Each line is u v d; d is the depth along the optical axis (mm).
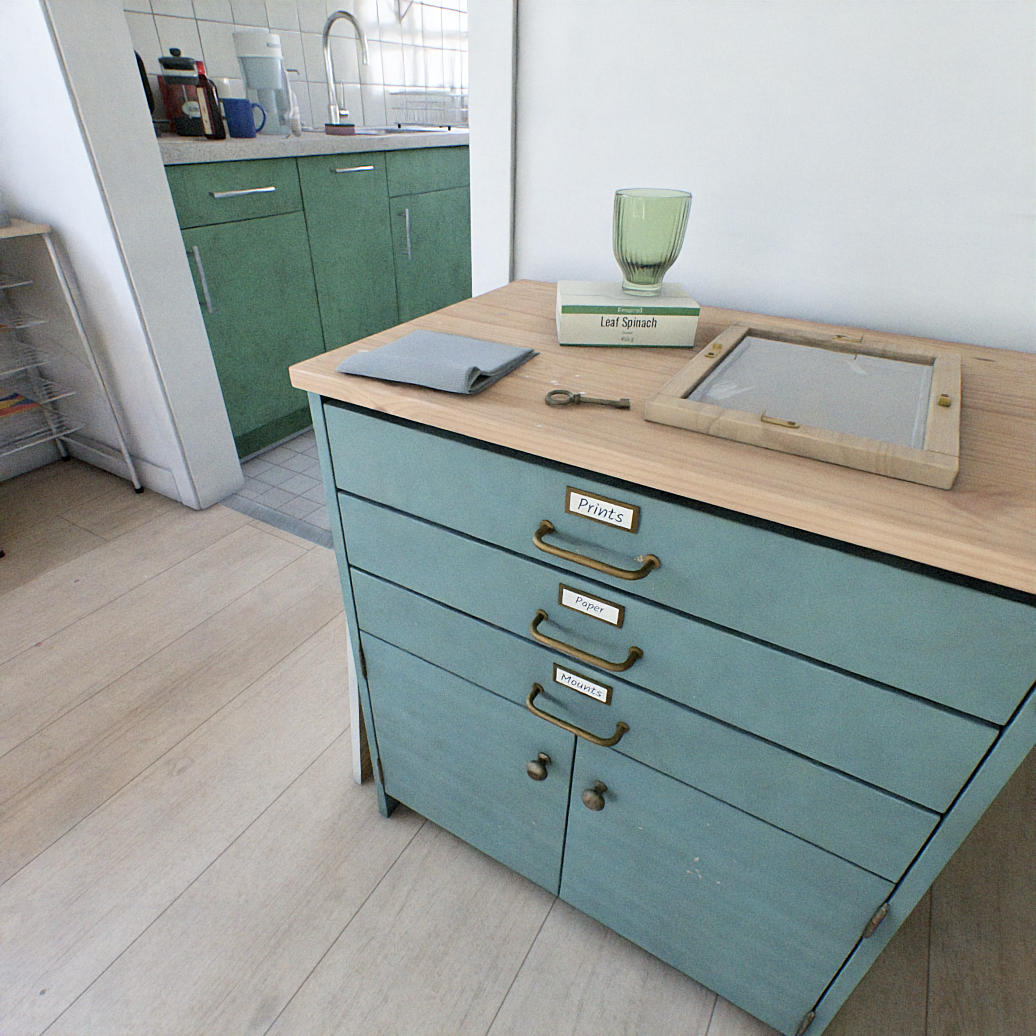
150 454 1870
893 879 566
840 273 772
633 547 538
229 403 1930
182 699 1277
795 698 526
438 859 1015
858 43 668
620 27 768
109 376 1776
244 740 1197
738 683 550
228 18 2156
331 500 725
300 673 1339
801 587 476
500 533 611
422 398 573
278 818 1069
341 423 653
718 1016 847
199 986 867
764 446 497
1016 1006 863
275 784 1122
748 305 842
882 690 483
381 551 723
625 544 541
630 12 756
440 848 1030
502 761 803
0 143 1518
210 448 1821
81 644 1401
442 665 770
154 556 1672
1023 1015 855
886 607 449
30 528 1772
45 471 2040
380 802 1055
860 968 644
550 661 663
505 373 624
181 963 890
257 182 1795
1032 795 1127
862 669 482
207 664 1357
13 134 1476
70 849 1021
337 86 2601
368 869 1000
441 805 947
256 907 952
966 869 1016
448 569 677
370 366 604
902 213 715
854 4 656
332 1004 852
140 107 1411
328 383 617
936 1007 860
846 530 426
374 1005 851
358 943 913
